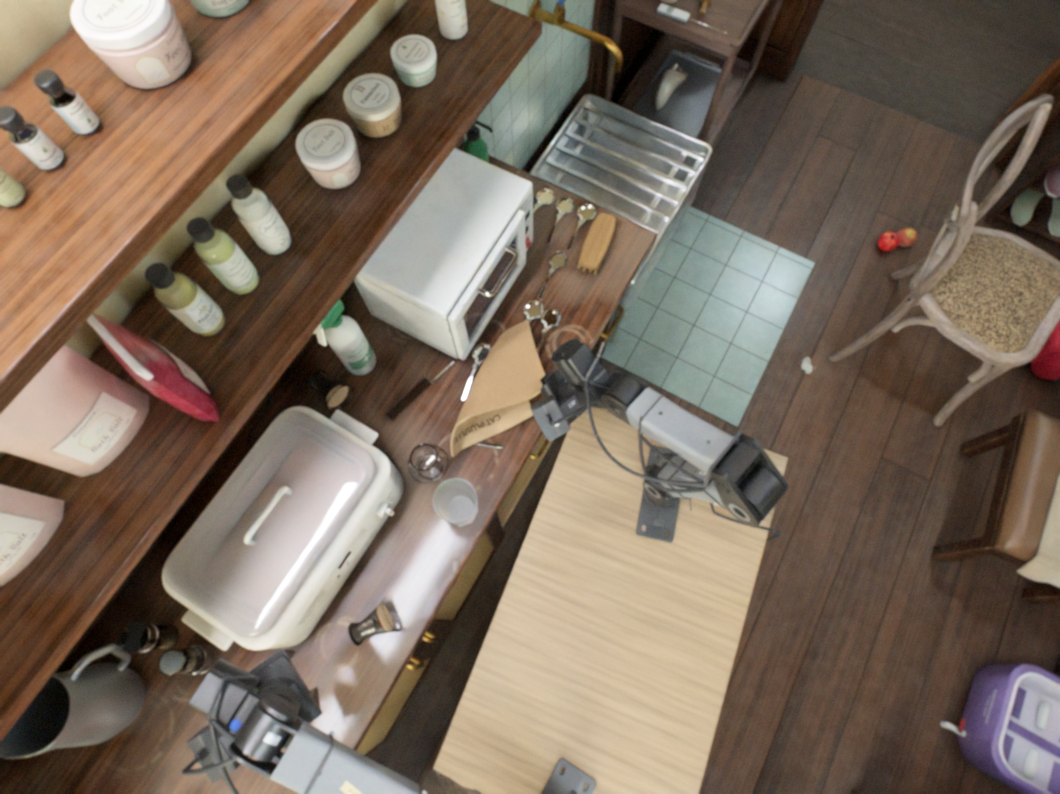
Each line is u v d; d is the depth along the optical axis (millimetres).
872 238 2582
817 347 2408
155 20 623
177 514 1320
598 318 1494
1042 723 1894
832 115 2808
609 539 1300
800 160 2720
